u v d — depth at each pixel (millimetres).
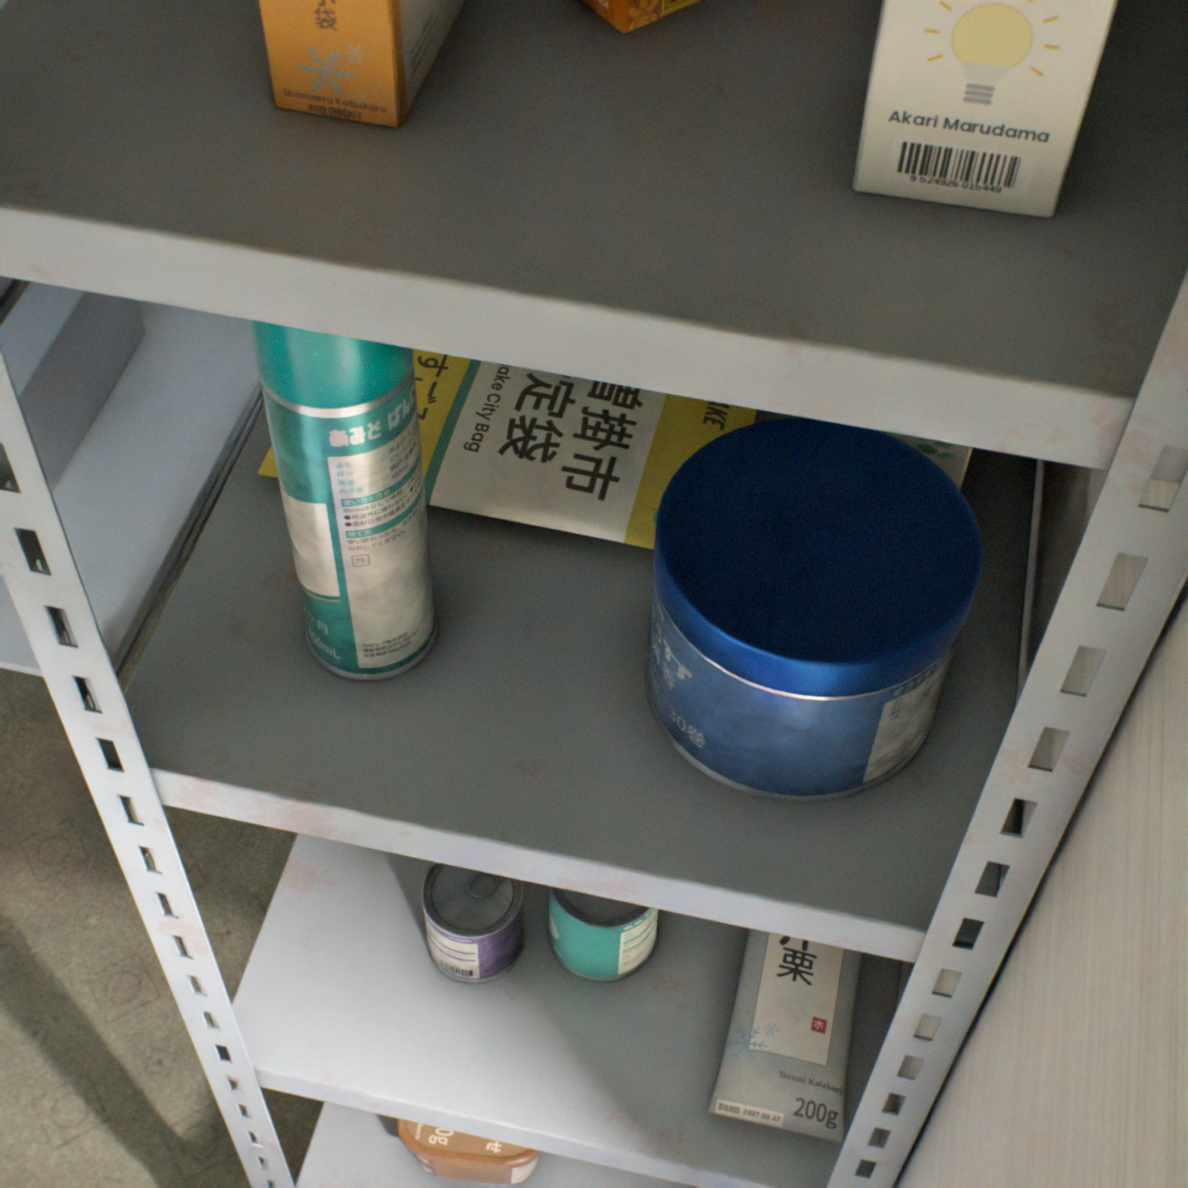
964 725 829
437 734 818
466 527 898
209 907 2058
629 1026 1110
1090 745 618
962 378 499
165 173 542
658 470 903
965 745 822
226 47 584
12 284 1601
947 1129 847
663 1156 1057
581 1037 1104
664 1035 1106
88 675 736
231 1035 1037
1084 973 595
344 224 529
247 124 558
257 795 797
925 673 747
